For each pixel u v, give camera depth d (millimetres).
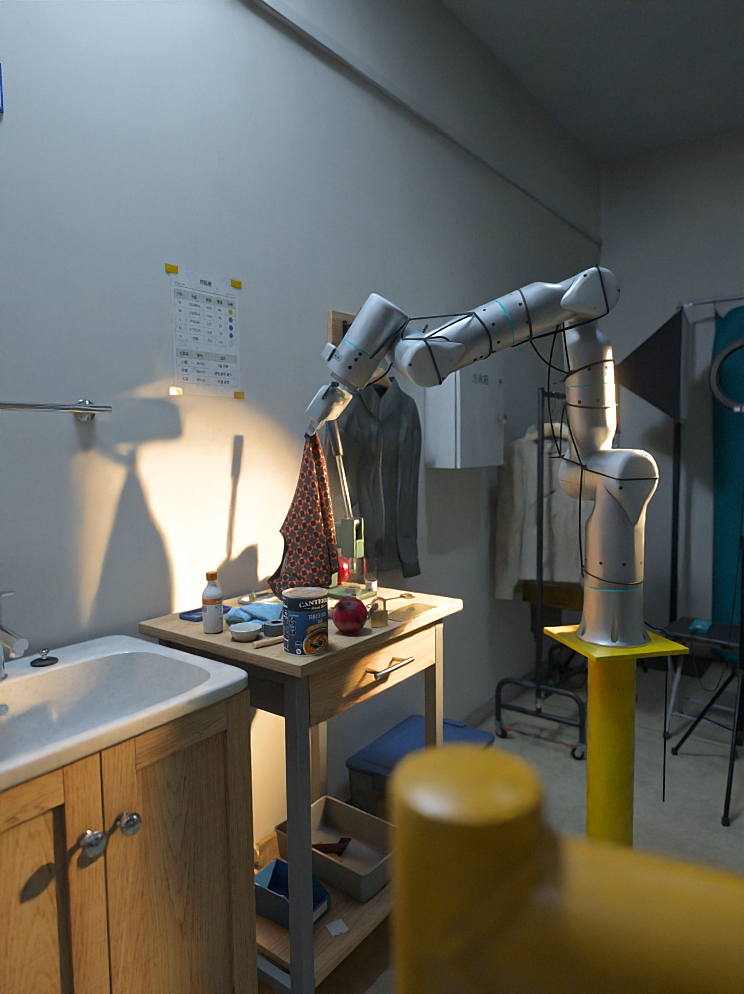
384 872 1578
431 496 2523
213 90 1631
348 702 1371
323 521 1516
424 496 2482
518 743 2724
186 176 1577
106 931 977
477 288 2756
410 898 323
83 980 950
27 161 1281
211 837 1141
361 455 2084
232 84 1678
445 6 2476
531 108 3117
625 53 2797
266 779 1866
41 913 905
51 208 1322
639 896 296
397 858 332
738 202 3521
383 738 2241
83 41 1362
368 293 2162
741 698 2320
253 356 1769
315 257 1951
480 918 305
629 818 1480
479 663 2894
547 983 293
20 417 1288
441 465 2428
